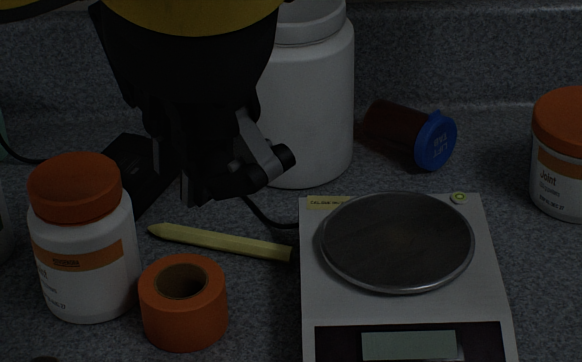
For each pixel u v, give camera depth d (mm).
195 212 812
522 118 913
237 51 401
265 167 448
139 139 852
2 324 713
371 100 924
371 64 902
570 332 694
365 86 915
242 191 461
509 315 647
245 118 448
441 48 893
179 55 393
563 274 742
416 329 641
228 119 438
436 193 825
